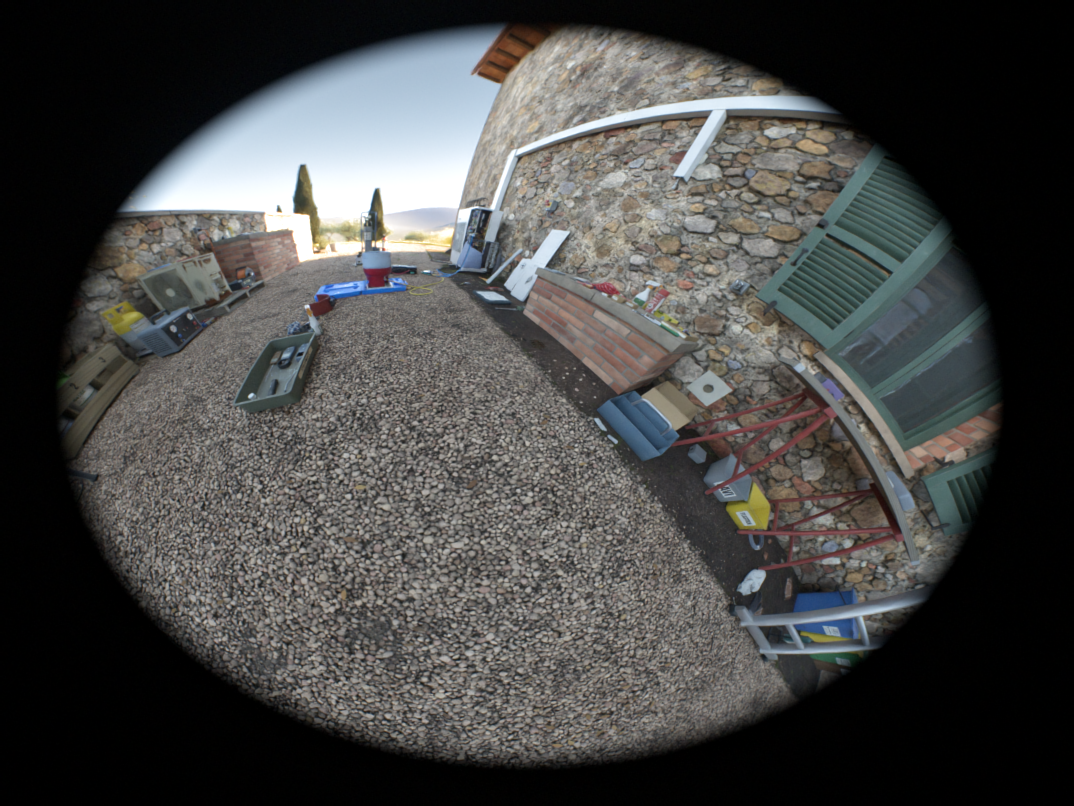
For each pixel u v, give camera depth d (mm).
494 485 555
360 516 363
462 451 612
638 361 925
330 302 918
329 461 432
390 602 212
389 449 544
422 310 1219
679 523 579
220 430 279
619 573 405
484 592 303
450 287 1733
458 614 235
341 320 921
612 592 348
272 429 405
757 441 744
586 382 1094
